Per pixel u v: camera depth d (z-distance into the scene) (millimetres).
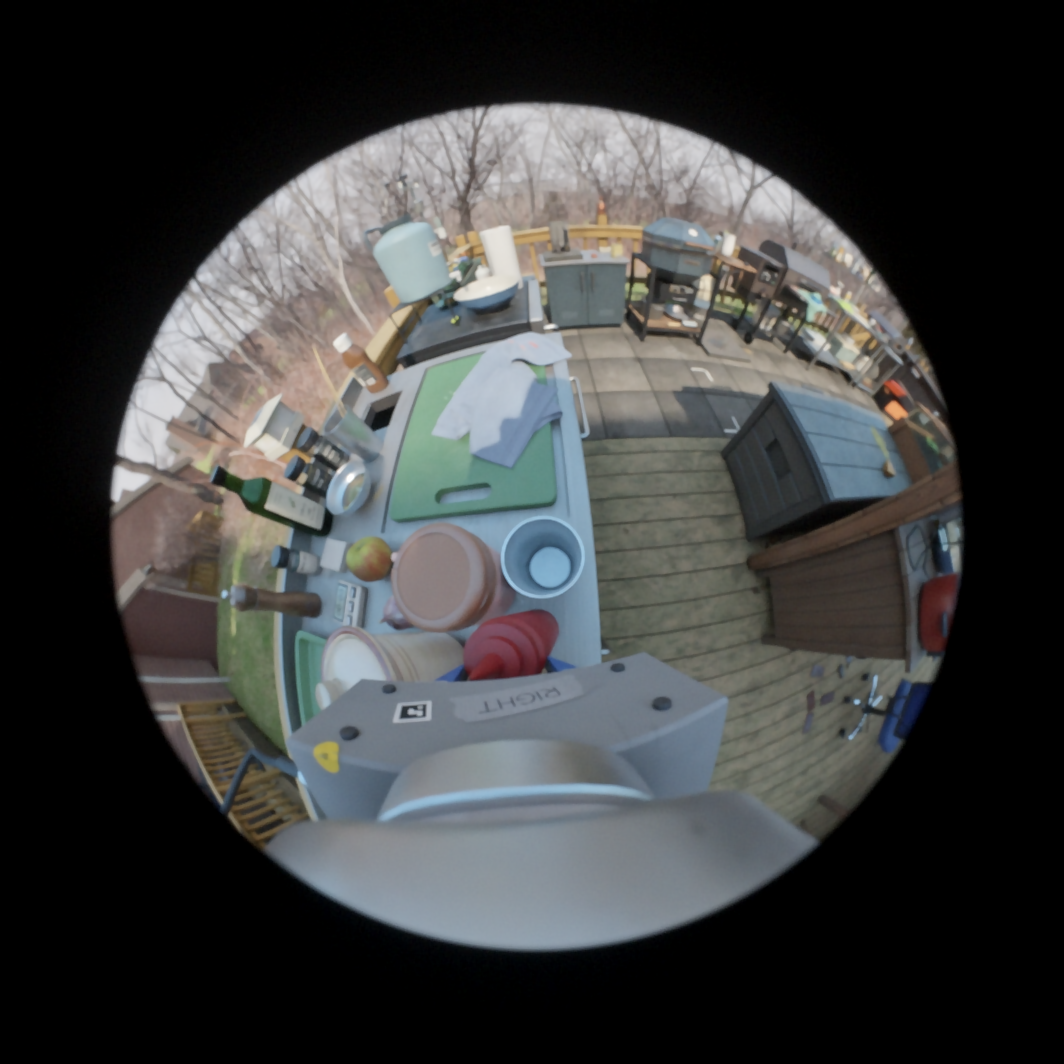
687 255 823
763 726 717
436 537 209
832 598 483
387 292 697
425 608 190
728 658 911
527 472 358
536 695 74
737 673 872
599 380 1555
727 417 1314
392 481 417
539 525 253
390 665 158
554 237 1013
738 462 1084
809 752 516
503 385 380
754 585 992
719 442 1268
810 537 591
